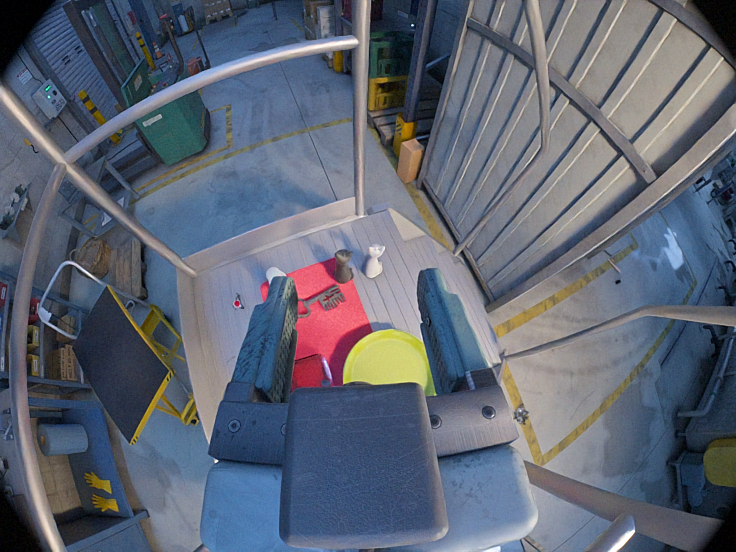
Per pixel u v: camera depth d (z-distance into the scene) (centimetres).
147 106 22.4
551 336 161.9
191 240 177.4
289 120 230.6
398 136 193.2
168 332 151.0
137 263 157.8
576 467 126.2
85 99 150.4
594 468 124.4
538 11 24.6
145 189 197.2
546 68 37.7
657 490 106.2
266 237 63.9
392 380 55.1
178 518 103.2
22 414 8.4
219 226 182.5
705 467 73.0
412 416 5.0
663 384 145.6
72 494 74.4
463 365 9.4
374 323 60.5
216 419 6.7
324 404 5.3
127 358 84.7
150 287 161.8
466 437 6.4
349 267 65.3
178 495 110.4
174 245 175.4
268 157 209.8
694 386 141.8
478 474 5.5
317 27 254.1
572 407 143.1
